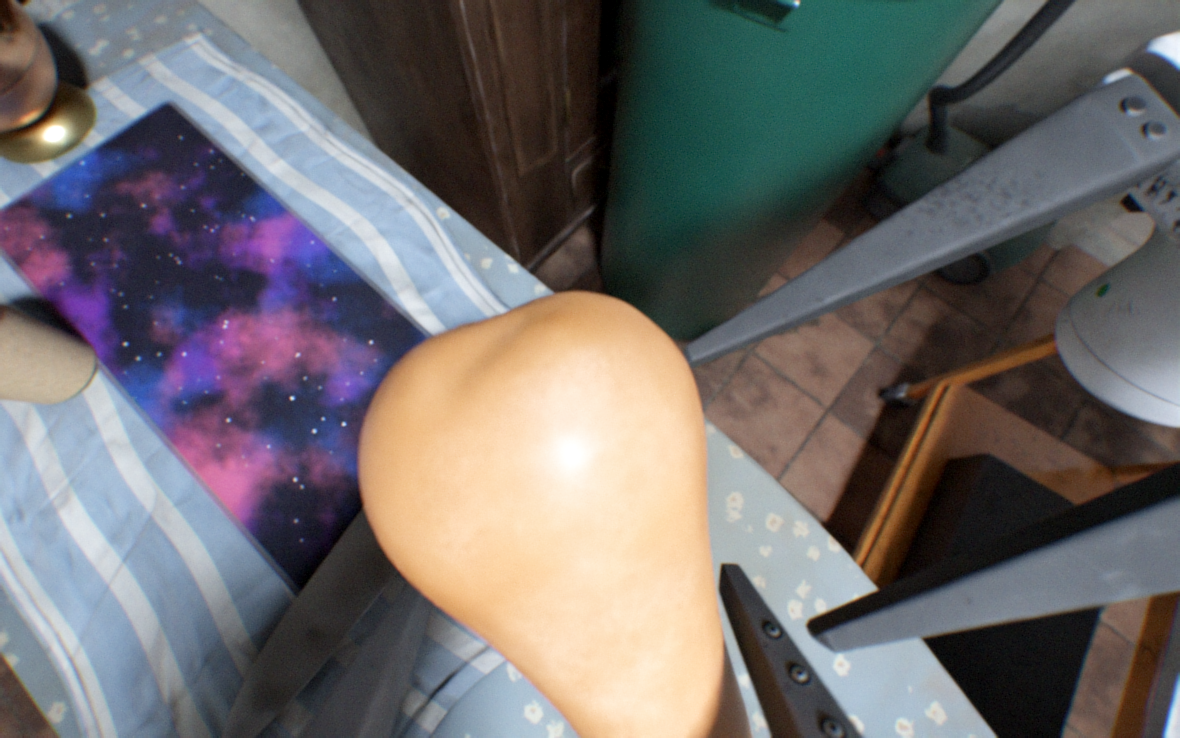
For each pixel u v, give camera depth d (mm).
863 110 541
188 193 345
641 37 593
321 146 361
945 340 1266
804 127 559
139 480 285
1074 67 1060
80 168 350
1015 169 97
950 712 255
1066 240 1324
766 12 452
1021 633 764
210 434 291
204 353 307
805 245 1349
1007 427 971
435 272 330
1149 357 230
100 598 265
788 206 708
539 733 249
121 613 263
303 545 273
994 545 91
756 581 273
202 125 367
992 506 824
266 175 353
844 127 562
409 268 331
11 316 260
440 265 332
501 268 333
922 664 262
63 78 380
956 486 876
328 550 272
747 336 99
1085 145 96
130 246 331
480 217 1084
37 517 277
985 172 98
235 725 245
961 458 910
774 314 99
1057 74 1088
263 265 328
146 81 379
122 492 283
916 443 976
